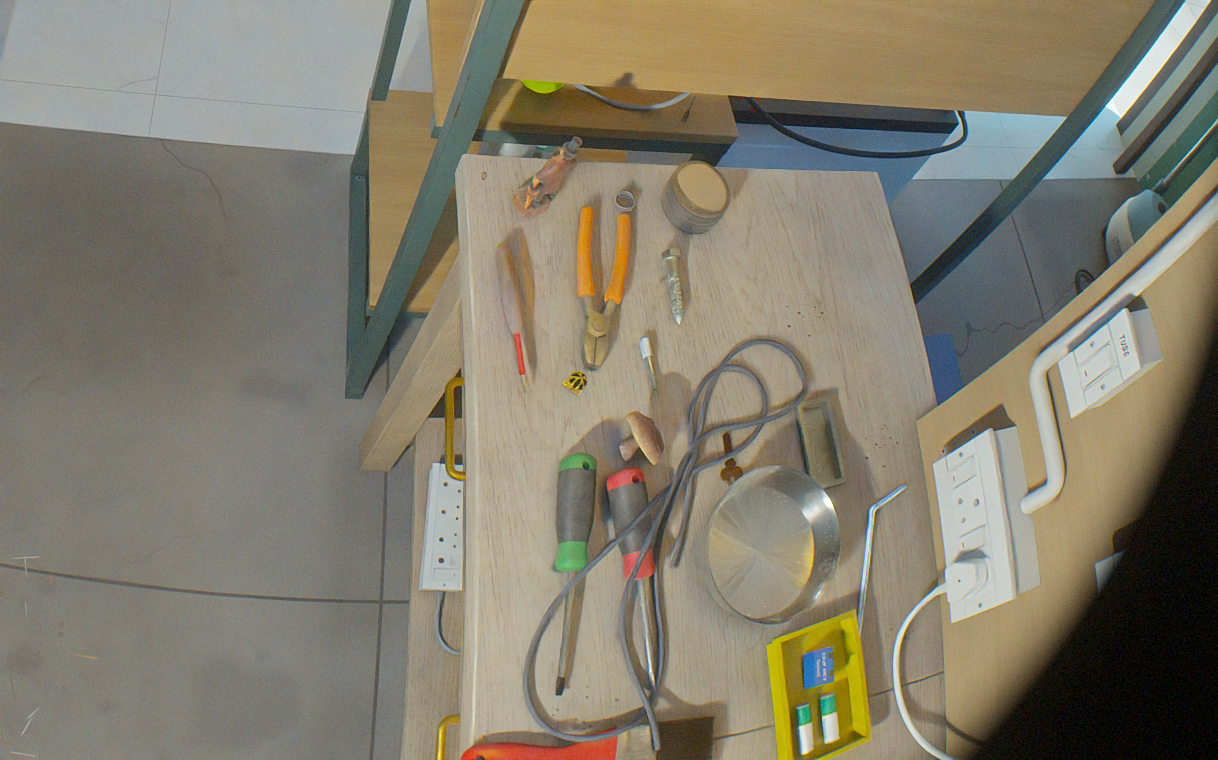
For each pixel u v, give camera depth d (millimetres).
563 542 646
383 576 1372
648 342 776
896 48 885
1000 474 506
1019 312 1590
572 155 826
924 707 485
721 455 702
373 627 1306
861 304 793
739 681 552
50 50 2132
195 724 1192
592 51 942
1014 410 545
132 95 2052
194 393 1602
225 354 1655
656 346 782
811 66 923
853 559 609
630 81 971
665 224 873
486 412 748
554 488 696
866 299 796
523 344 791
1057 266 1659
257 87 2073
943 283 1674
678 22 898
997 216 1079
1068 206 1780
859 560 607
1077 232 1720
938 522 603
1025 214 1779
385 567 1379
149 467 1505
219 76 2092
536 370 773
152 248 1802
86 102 2036
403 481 1486
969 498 532
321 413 1577
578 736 532
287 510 1454
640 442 677
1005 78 897
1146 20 771
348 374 1589
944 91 928
